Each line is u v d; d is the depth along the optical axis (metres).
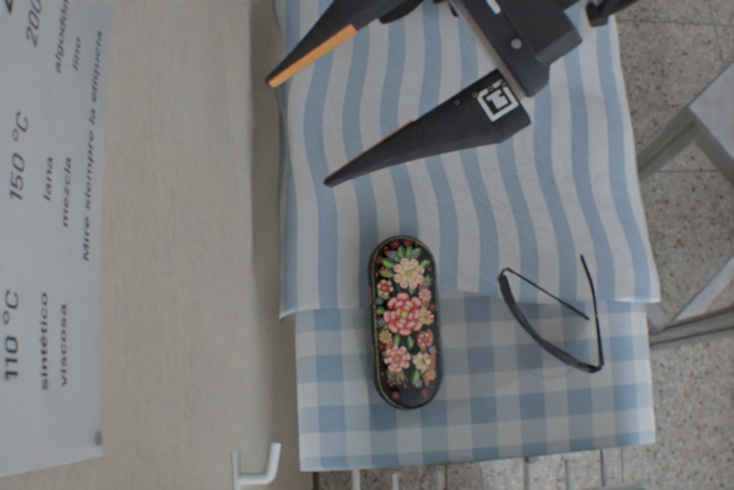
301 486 1.233
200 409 0.502
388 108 0.790
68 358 0.264
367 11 0.451
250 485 0.693
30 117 0.237
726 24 1.773
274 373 0.954
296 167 0.773
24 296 0.228
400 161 0.447
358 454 0.724
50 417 0.242
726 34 1.768
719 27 1.771
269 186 1.005
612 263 0.757
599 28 0.803
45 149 0.251
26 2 0.230
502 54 0.423
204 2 0.572
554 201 0.771
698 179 1.691
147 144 0.401
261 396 0.817
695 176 1.692
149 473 0.366
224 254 0.636
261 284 0.874
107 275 0.325
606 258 0.759
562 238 0.764
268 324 0.921
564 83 0.797
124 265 0.352
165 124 0.443
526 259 0.759
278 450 0.615
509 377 0.738
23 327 0.226
